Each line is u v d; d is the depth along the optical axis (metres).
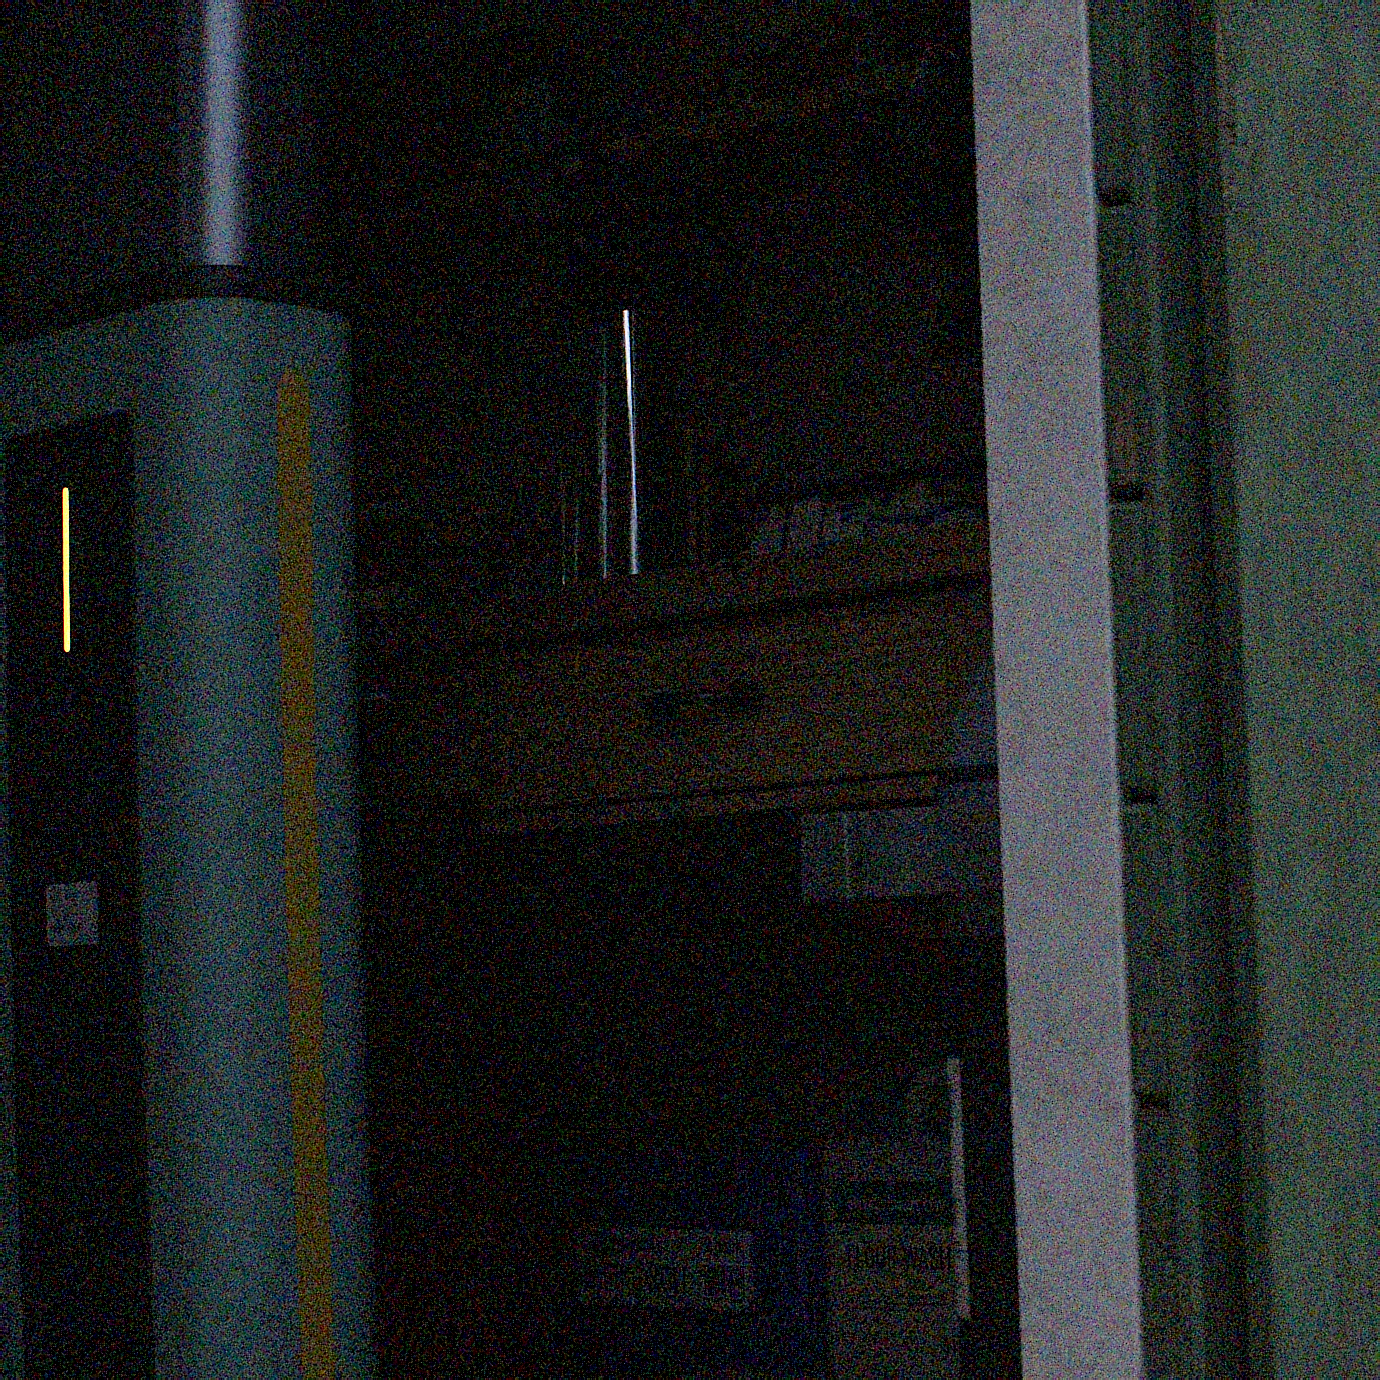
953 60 2.083
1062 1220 1.352
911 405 3.135
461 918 3.387
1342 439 1.350
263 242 1.729
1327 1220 1.309
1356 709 1.341
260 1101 1.662
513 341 3.477
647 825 2.649
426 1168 2.896
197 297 1.692
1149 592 1.340
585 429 2.913
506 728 2.682
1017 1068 1.370
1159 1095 1.328
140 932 1.682
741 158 3.085
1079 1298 1.345
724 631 2.537
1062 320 1.375
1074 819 1.358
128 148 1.749
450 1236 2.904
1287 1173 1.301
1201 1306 1.310
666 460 2.914
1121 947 1.342
